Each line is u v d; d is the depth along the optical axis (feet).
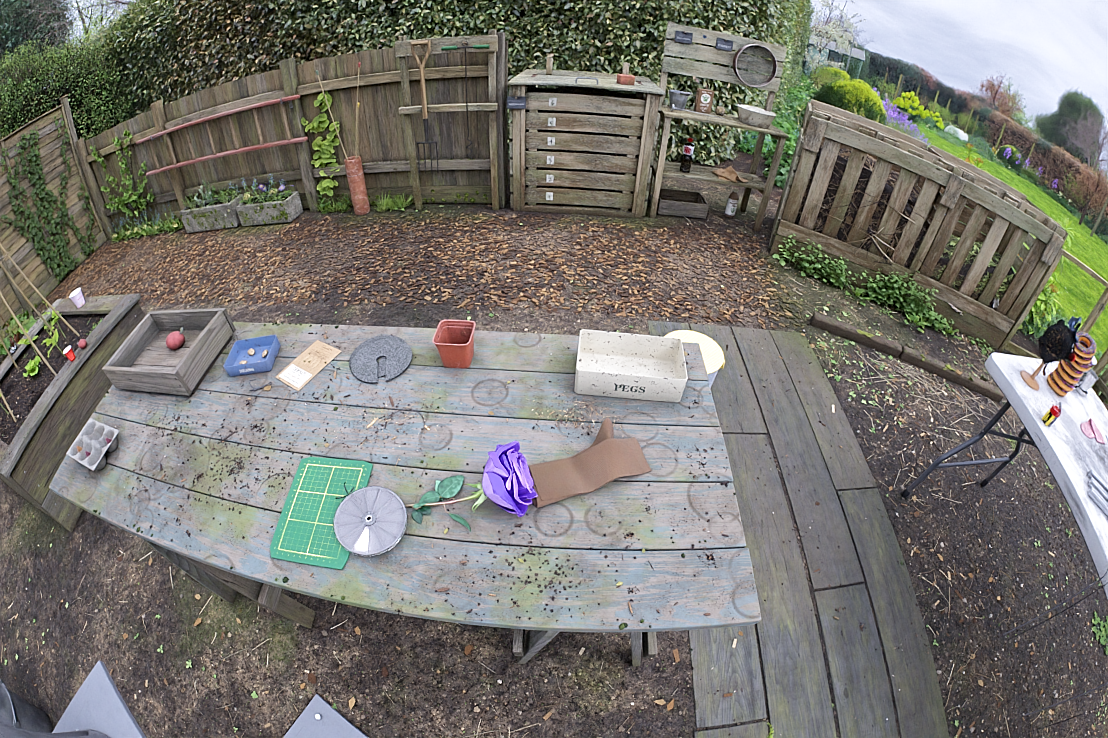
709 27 10.625
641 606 1.624
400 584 1.600
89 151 7.362
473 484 1.879
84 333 4.136
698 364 2.731
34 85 4.561
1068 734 1.787
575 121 8.707
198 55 9.465
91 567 2.886
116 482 1.611
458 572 1.674
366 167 9.462
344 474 1.944
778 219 9.200
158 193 9.165
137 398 2.087
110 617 2.578
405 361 2.545
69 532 3.042
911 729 2.671
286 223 9.660
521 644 2.804
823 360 6.872
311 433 2.108
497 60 7.765
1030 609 3.361
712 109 13.148
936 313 7.703
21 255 5.634
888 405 6.147
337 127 8.786
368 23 9.726
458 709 3.014
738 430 5.634
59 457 3.040
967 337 7.987
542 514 1.915
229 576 2.496
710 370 5.250
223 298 7.112
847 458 5.349
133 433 1.882
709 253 9.315
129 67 8.703
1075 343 2.670
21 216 5.293
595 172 9.738
